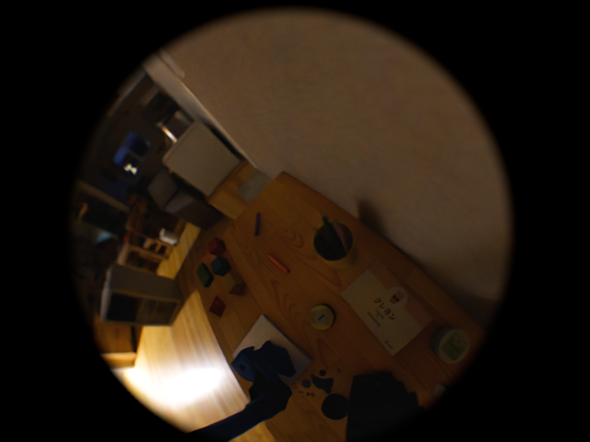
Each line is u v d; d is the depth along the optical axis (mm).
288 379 238
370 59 62
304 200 414
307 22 58
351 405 124
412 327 192
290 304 321
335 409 178
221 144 822
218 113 467
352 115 120
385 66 60
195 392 994
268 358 258
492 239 74
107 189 2356
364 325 243
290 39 79
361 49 59
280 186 476
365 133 128
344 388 204
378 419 92
